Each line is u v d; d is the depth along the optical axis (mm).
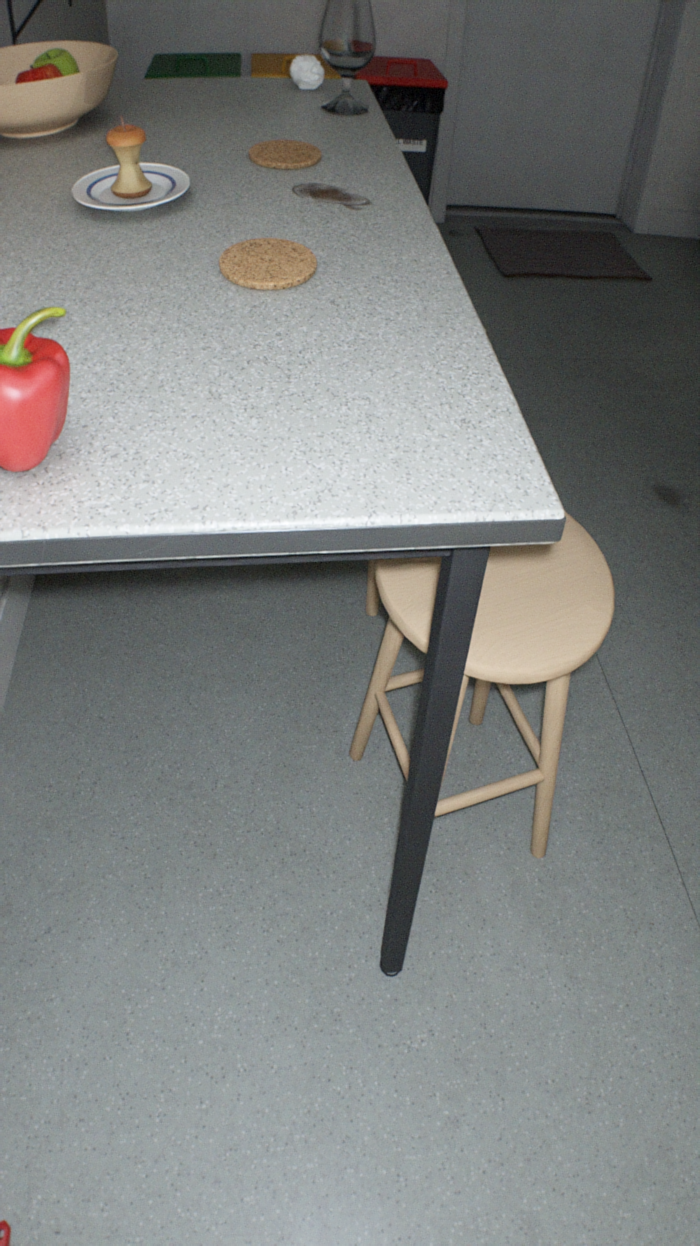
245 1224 828
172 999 991
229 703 1315
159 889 1090
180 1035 962
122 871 1104
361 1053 962
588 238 2850
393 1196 856
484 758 1270
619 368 2185
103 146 933
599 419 1991
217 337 604
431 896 1107
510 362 2162
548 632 811
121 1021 968
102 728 1266
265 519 459
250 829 1161
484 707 1273
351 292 671
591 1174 877
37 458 465
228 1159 872
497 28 2564
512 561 886
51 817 1153
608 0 2524
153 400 539
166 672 1352
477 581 559
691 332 2389
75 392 541
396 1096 930
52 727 1261
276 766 1237
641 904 1114
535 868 1145
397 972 1032
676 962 1057
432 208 2812
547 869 1145
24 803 1165
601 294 2523
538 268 2612
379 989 1016
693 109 2658
